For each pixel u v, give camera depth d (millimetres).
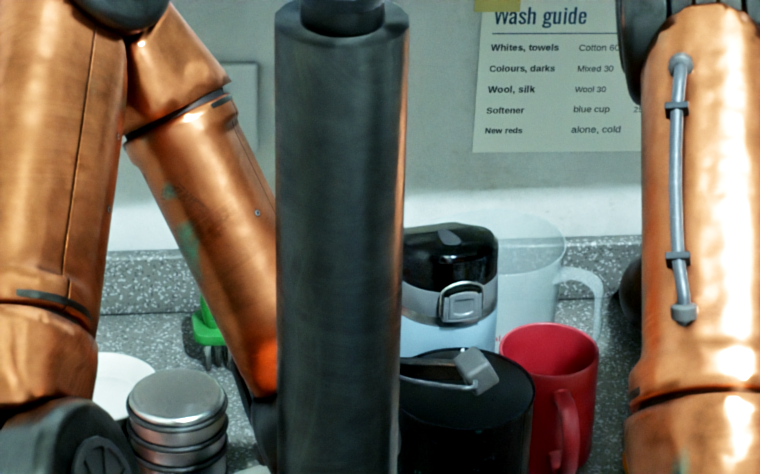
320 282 825
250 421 1244
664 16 1063
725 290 980
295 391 858
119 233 1885
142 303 1903
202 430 1641
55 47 1100
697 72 1038
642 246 1023
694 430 951
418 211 1903
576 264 1927
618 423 1777
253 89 1813
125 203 1871
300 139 798
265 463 1213
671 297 988
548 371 1752
